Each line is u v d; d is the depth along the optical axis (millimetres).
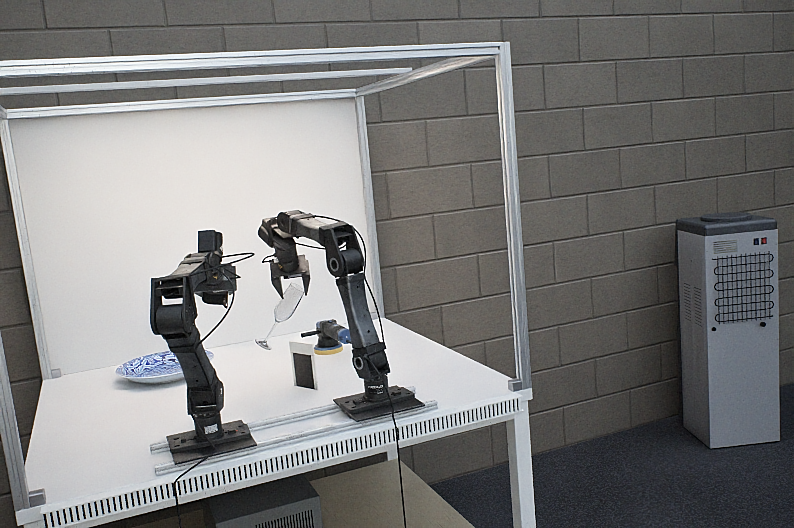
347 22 2971
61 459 1829
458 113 3205
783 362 4146
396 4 3042
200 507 2963
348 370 2351
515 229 1955
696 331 3464
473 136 3245
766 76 3859
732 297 3321
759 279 3330
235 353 2689
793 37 3901
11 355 2638
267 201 2825
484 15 3200
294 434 1797
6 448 1541
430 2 3098
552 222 3453
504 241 3365
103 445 1897
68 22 2589
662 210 3695
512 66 3280
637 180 3614
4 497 2681
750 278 3316
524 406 2041
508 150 1920
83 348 2631
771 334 3374
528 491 2078
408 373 2263
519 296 1983
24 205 2508
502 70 1887
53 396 2365
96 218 2599
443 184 3215
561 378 3572
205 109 2699
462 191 3254
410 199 3163
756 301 3345
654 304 3742
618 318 3664
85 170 2568
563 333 3547
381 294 3017
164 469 1687
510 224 1955
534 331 3482
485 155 3278
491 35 3223
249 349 2728
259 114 2776
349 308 1931
